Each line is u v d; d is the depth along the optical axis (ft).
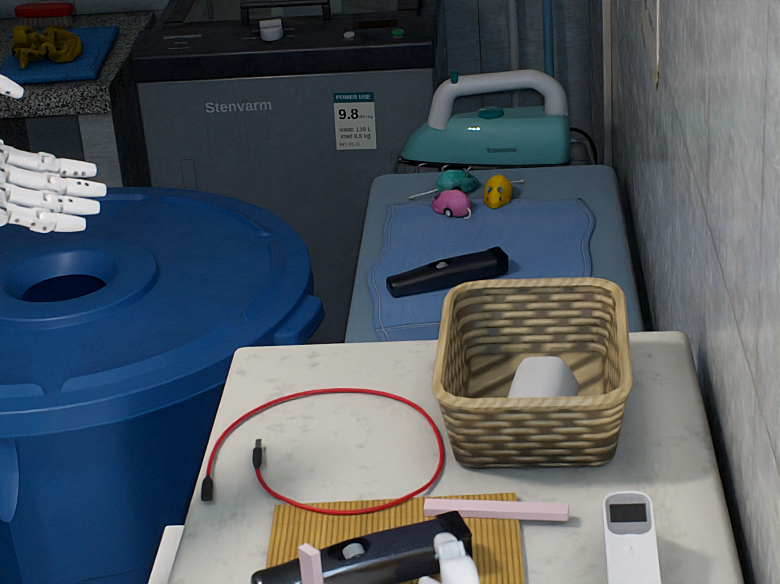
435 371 4.471
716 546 4.069
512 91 11.730
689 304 5.369
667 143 5.936
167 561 4.537
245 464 4.572
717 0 4.333
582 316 4.935
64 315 6.990
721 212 4.421
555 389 4.454
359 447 4.608
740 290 4.095
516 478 4.409
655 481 4.347
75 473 6.589
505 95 12.013
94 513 6.694
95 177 10.755
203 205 8.044
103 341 6.849
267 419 4.784
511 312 4.954
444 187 8.044
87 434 6.519
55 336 6.922
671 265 5.963
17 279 7.449
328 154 10.009
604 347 4.931
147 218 7.985
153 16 11.809
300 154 10.019
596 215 7.758
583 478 4.385
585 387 4.782
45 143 12.387
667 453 4.464
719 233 4.484
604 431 4.343
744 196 3.957
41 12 11.604
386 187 8.252
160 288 7.268
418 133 8.589
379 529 4.215
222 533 4.277
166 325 6.940
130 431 6.578
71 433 6.500
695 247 5.116
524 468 4.450
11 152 4.203
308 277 7.276
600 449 4.379
